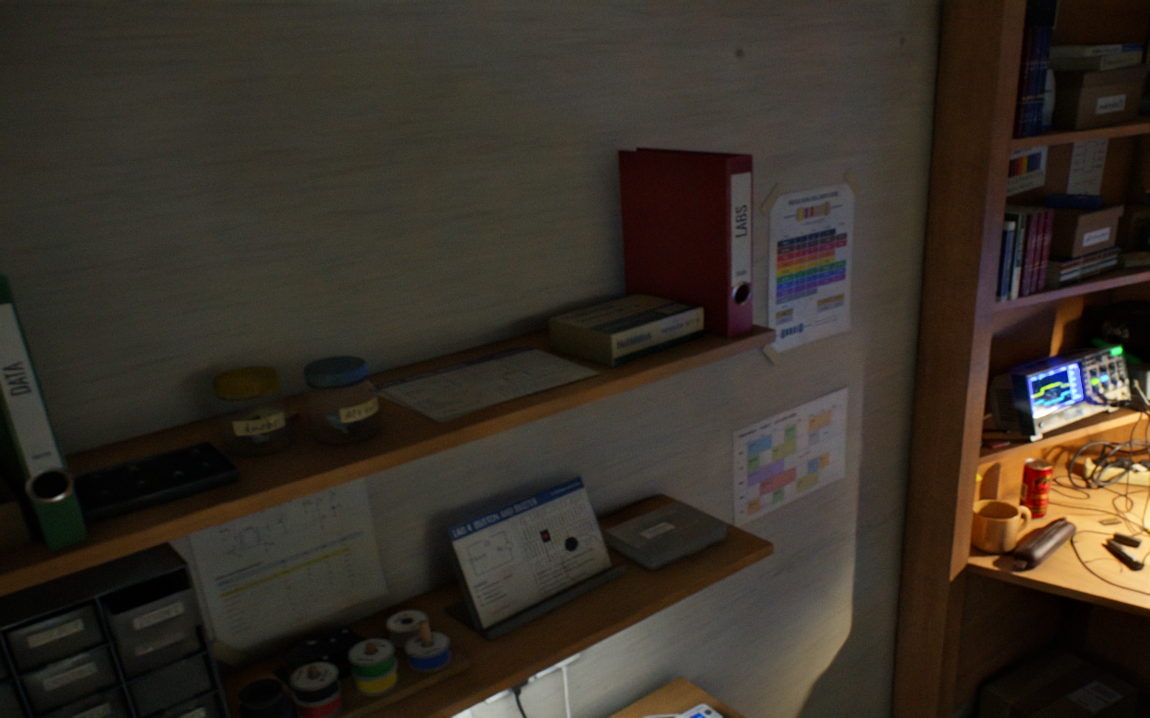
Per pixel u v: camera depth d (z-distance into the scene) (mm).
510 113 1190
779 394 1675
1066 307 2215
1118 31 2018
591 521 1327
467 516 1321
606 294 1367
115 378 987
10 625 814
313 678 1052
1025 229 1784
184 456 932
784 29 1442
